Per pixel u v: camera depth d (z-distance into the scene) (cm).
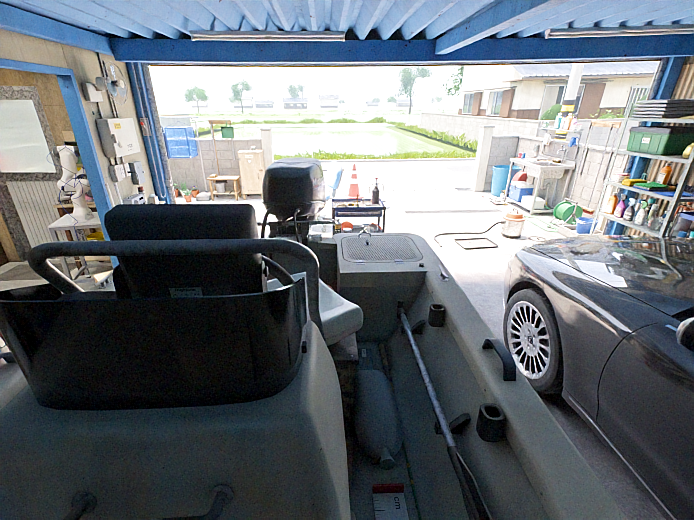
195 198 766.5
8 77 377.5
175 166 765.0
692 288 181.5
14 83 379.7
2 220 436.6
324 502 50.3
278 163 226.6
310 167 217.6
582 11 250.2
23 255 457.2
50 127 397.2
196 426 47.8
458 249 488.5
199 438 47.5
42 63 259.0
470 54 335.6
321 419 54.1
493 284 393.3
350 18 280.5
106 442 47.2
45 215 442.5
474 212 659.4
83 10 231.0
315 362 60.8
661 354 150.5
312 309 69.4
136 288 56.9
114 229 54.0
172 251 50.9
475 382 112.1
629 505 179.8
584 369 190.6
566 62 382.6
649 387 153.3
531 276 240.2
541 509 77.5
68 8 243.7
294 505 49.8
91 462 47.5
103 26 283.6
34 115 398.3
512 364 103.1
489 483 93.9
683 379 140.6
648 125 407.1
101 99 316.2
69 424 48.1
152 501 49.0
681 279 191.9
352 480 119.0
